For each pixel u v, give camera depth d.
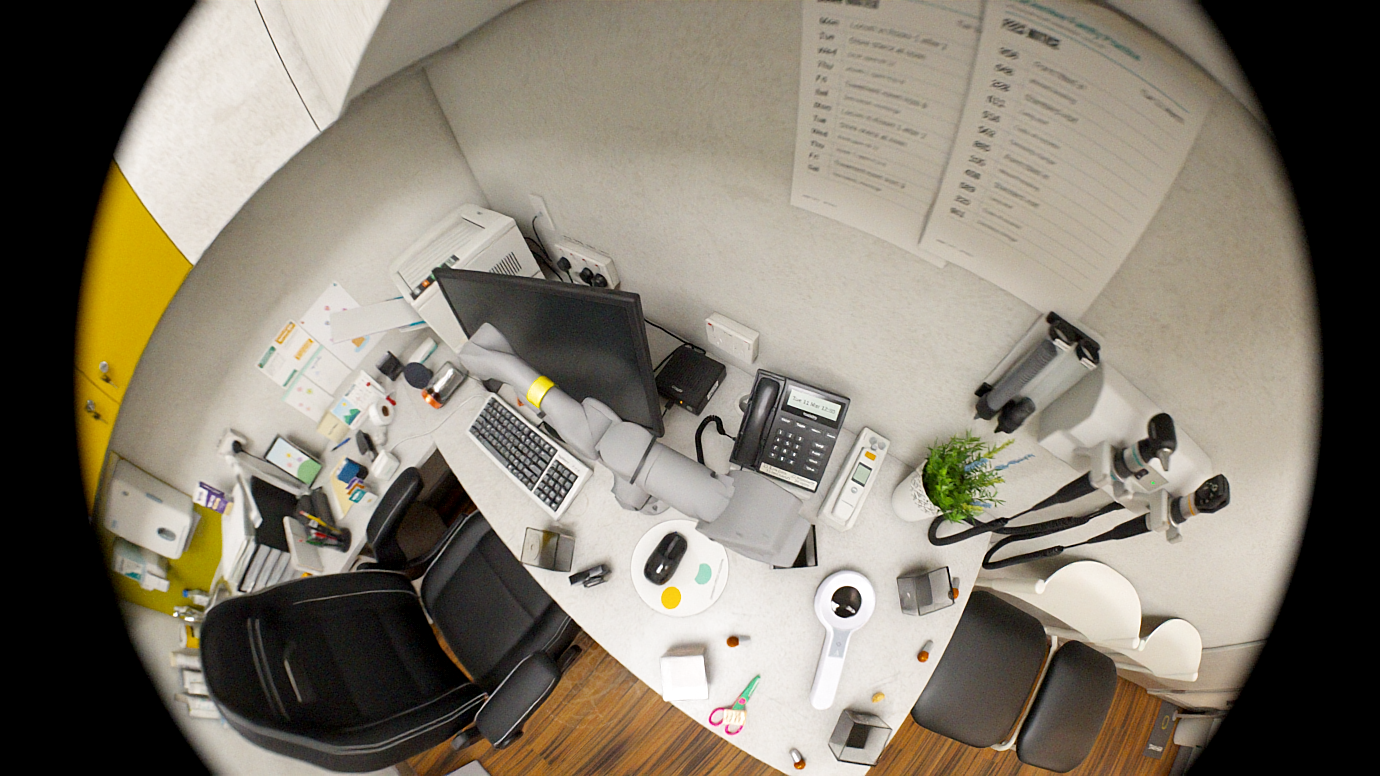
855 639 0.509
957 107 0.205
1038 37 0.107
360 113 0.537
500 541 0.837
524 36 0.394
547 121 0.557
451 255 0.798
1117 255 0.169
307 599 0.386
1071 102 0.125
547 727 0.903
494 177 0.888
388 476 0.758
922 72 0.202
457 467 0.777
